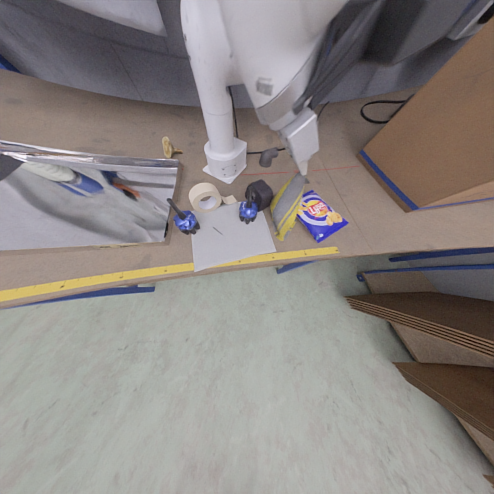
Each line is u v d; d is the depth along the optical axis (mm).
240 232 381
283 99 149
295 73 137
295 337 1019
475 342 601
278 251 363
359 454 857
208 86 279
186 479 795
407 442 894
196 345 972
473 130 349
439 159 381
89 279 314
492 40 345
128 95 668
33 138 482
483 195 407
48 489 803
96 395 888
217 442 829
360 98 739
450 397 789
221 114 318
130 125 559
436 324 656
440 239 403
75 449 831
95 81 641
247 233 381
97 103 592
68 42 579
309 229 371
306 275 1219
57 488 802
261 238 376
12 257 331
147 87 648
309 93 144
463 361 992
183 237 366
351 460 848
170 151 473
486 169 339
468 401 786
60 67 622
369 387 952
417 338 1014
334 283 1202
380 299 968
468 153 352
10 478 820
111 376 914
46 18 553
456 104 366
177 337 986
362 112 674
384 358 1016
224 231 380
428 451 894
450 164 369
